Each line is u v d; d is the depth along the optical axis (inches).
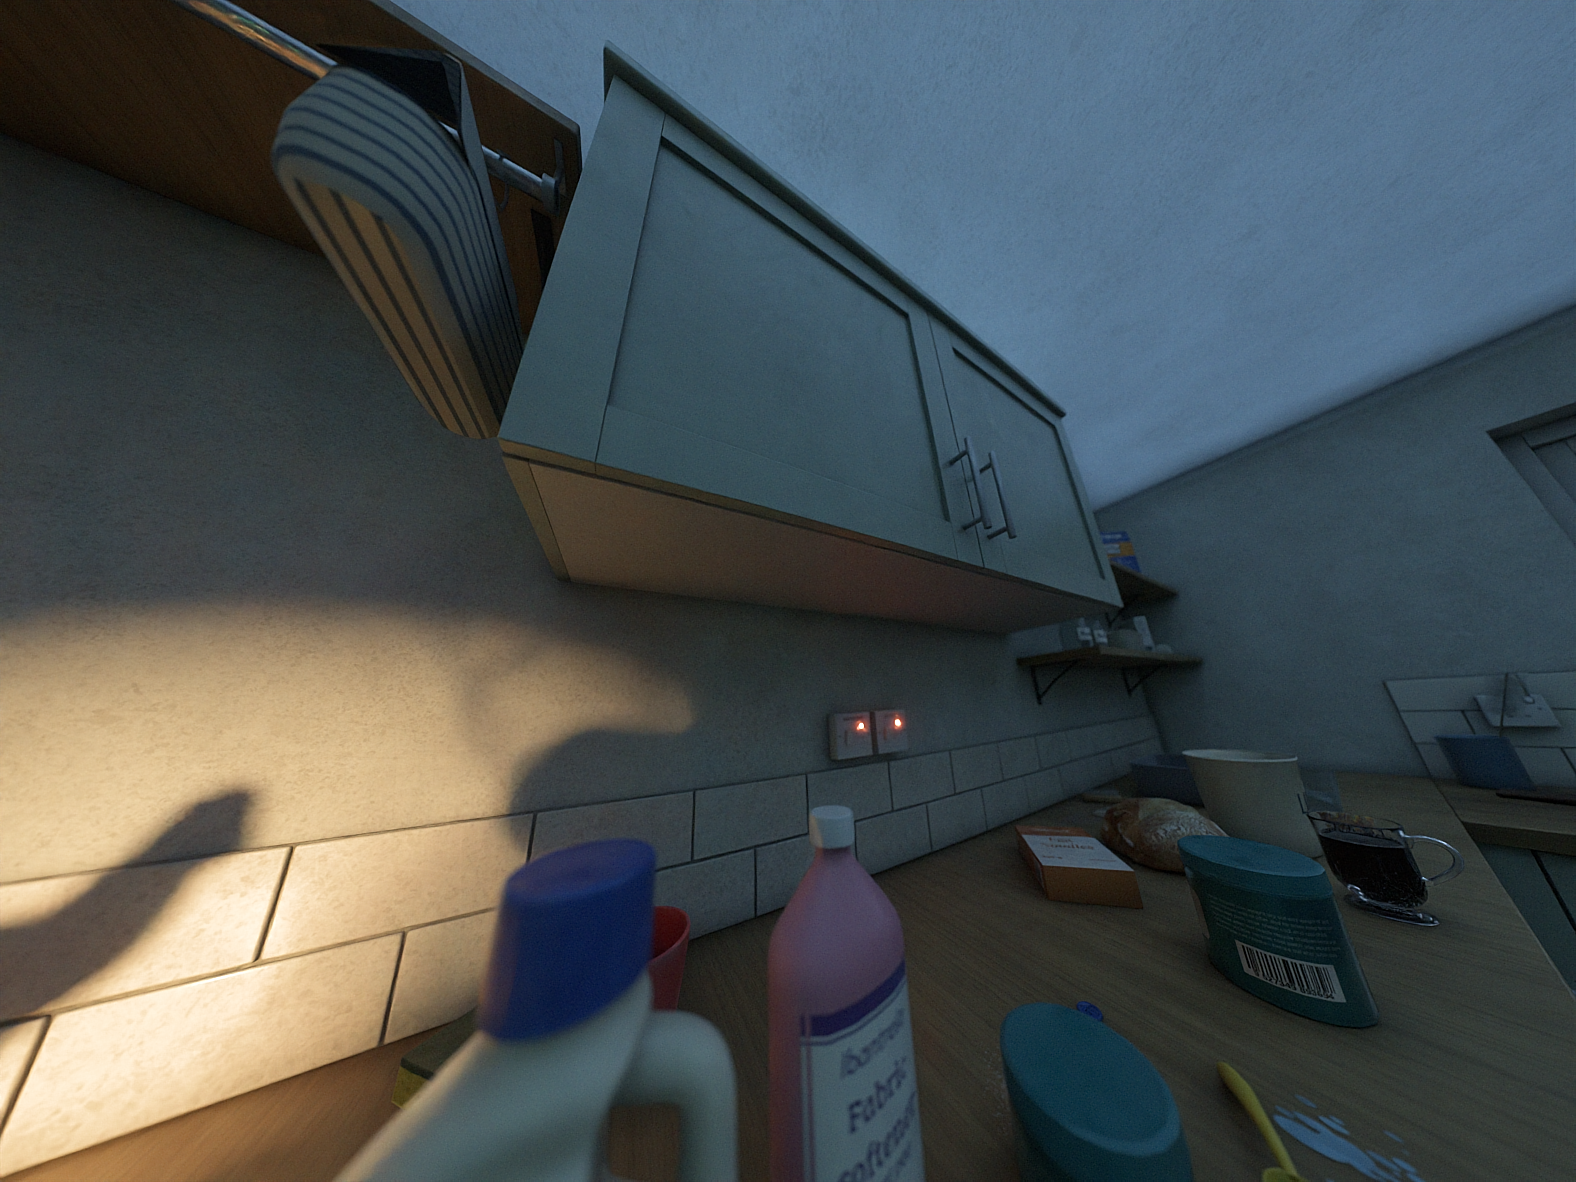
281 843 12.33
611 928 4.60
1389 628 40.75
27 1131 8.71
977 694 36.00
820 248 21.55
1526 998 11.60
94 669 11.28
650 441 11.81
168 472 13.23
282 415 15.38
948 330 28.65
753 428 14.78
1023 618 34.32
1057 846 22.69
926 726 31.04
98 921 10.00
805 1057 6.35
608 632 20.13
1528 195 25.17
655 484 11.85
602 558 17.05
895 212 25.69
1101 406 44.36
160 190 14.93
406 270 8.62
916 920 18.76
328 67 11.09
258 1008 10.99
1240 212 26.01
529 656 17.88
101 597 11.72
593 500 12.40
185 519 13.16
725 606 24.37
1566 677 32.01
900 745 27.46
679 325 14.26
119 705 11.35
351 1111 10.01
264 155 14.24
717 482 12.75
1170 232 27.17
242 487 14.17
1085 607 31.12
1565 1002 11.34
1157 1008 12.44
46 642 10.95
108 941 10.00
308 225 7.89
